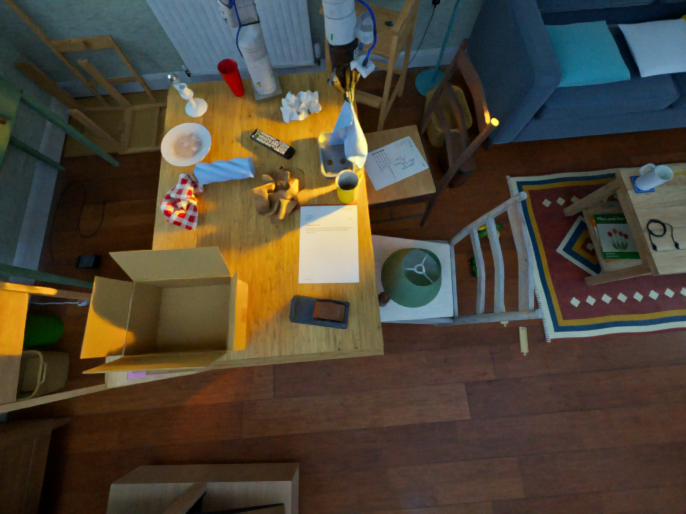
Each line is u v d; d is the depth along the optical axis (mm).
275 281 924
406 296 1112
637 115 1603
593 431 1445
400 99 2012
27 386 1567
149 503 1210
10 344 862
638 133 1891
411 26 1464
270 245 957
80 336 1636
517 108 1463
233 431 1487
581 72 1400
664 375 1504
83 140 1669
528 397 1494
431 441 1452
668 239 1270
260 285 922
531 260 809
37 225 1772
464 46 1009
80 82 1986
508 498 1380
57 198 1875
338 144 1051
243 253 952
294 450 1457
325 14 587
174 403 1530
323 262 936
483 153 1881
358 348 864
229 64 1044
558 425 1456
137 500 1214
